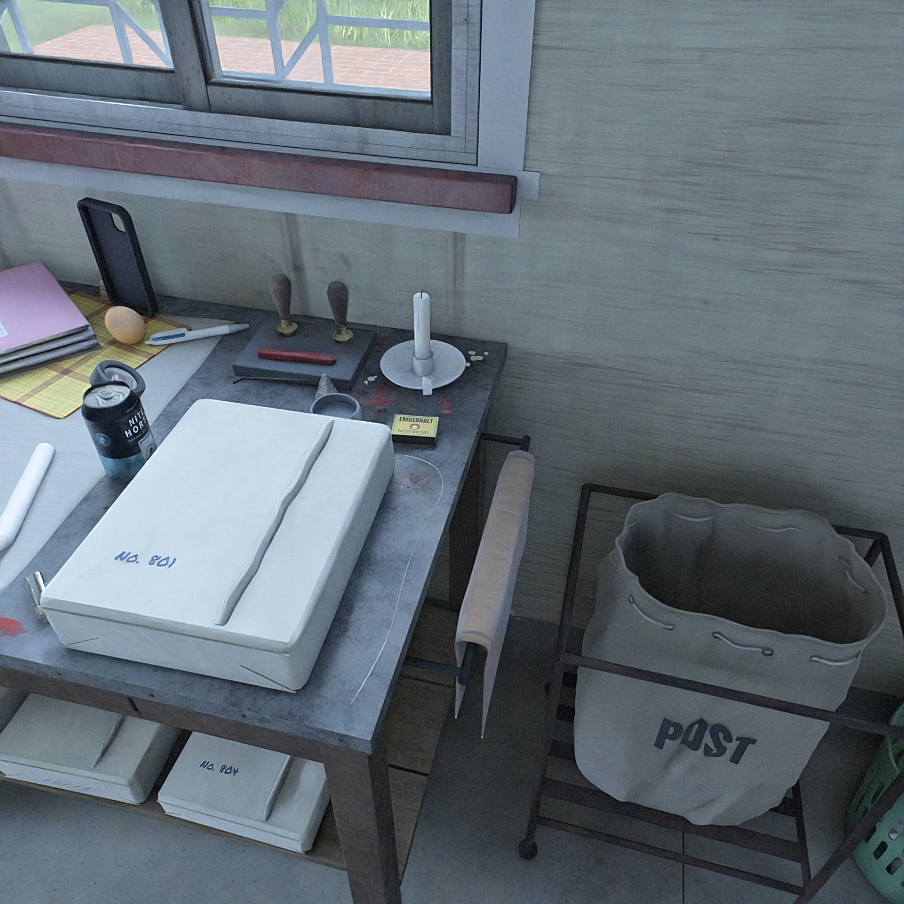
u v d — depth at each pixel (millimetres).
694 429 1054
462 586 1307
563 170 868
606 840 1150
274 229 1013
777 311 914
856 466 1029
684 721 974
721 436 1051
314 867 1236
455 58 817
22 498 780
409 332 1056
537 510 1234
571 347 1017
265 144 936
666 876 1228
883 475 1028
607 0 752
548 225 914
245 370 965
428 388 903
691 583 1128
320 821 1066
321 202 967
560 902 1199
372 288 1035
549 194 890
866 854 1209
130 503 706
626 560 1092
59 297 1041
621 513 1192
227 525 685
